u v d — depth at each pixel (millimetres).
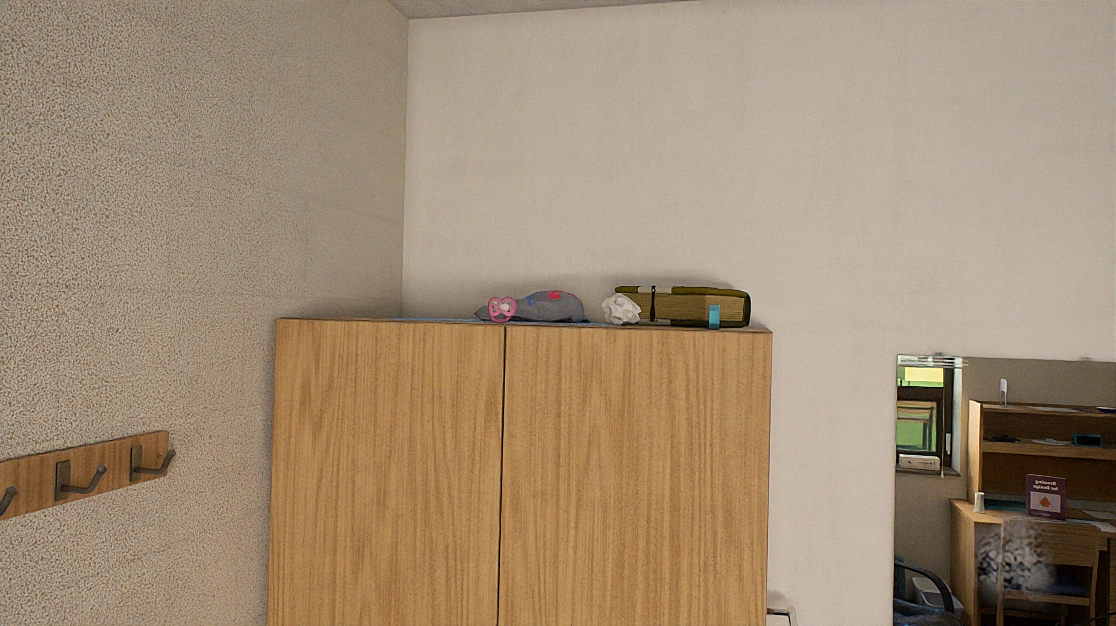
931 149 1830
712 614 1343
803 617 1885
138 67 1215
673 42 1969
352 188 1860
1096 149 1753
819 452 1880
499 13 2073
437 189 2111
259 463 1534
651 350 1371
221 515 1429
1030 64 1785
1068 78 1767
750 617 1328
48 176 1067
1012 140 1792
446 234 2104
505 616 1427
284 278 1599
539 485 1415
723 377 1342
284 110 1587
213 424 1401
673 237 1965
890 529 1842
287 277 1609
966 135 1813
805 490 1886
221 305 1413
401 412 1478
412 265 2125
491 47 2080
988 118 1803
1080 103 1761
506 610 1427
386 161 2026
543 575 1412
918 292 1833
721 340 1344
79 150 1114
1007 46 1796
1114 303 1742
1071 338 1761
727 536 1338
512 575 1425
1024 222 1784
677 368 1360
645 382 1373
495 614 1432
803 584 1886
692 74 1958
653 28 1981
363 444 1495
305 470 1523
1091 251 1753
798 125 1898
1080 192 1759
